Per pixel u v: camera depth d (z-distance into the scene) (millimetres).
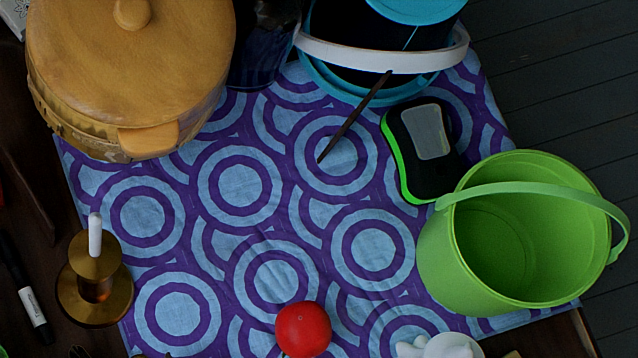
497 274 988
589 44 1842
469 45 1031
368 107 1018
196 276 983
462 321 982
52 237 946
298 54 1020
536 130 1810
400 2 888
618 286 1763
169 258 985
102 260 817
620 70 1835
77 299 960
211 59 832
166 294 979
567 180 900
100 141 877
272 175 1003
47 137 1005
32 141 1004
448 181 960
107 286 920
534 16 1849
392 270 989
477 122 1017
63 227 989
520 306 862
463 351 855
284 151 1008
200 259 986
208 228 992
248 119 1013
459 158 966
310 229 994
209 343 972
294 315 915
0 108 1009
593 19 1851
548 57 1835
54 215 991
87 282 864
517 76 1827
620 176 1799
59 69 831
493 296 863
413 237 996
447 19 885
